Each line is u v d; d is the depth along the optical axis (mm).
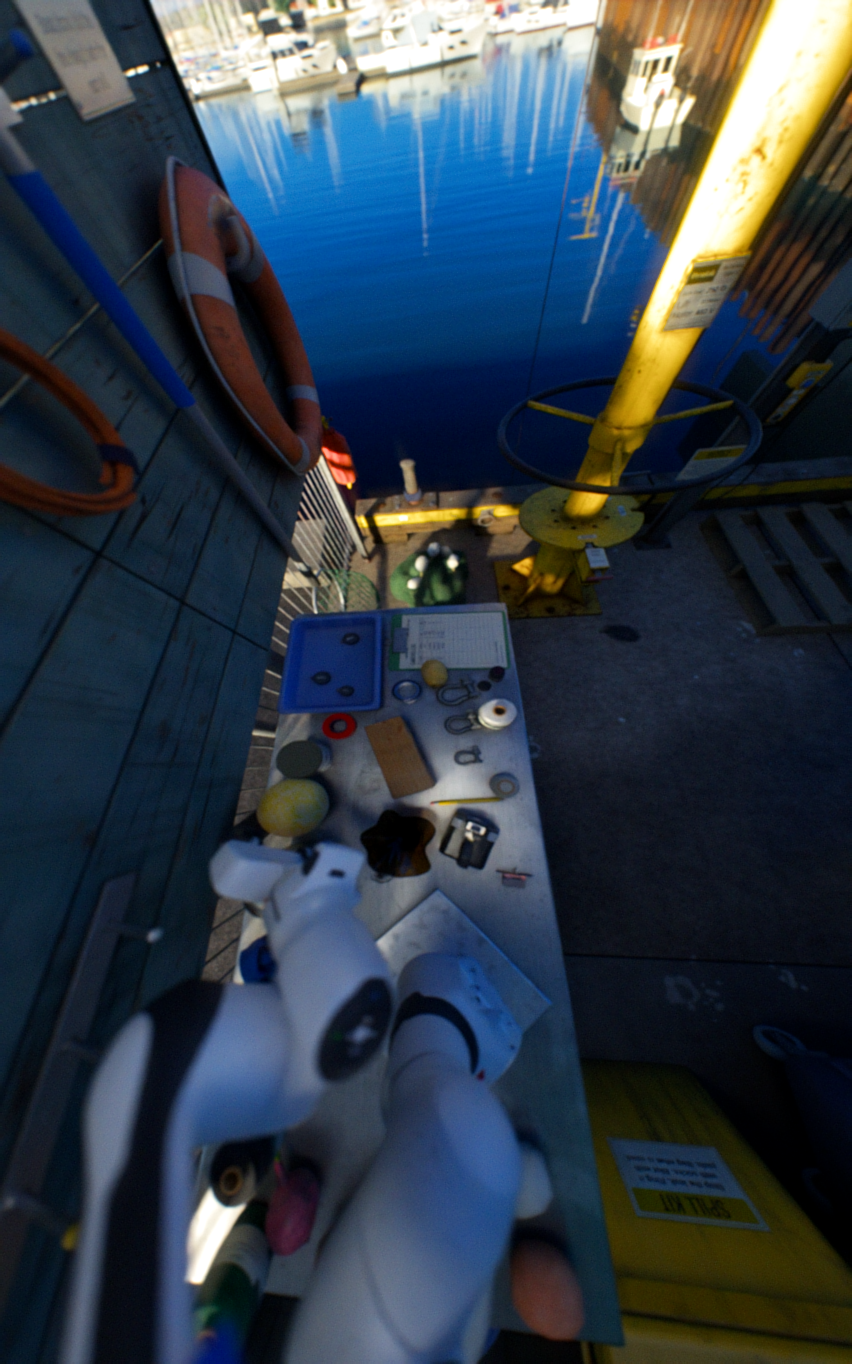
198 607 646
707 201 601
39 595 397
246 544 817
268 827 647
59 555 420
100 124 514
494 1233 263
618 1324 443
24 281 403
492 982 599
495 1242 262
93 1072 419
